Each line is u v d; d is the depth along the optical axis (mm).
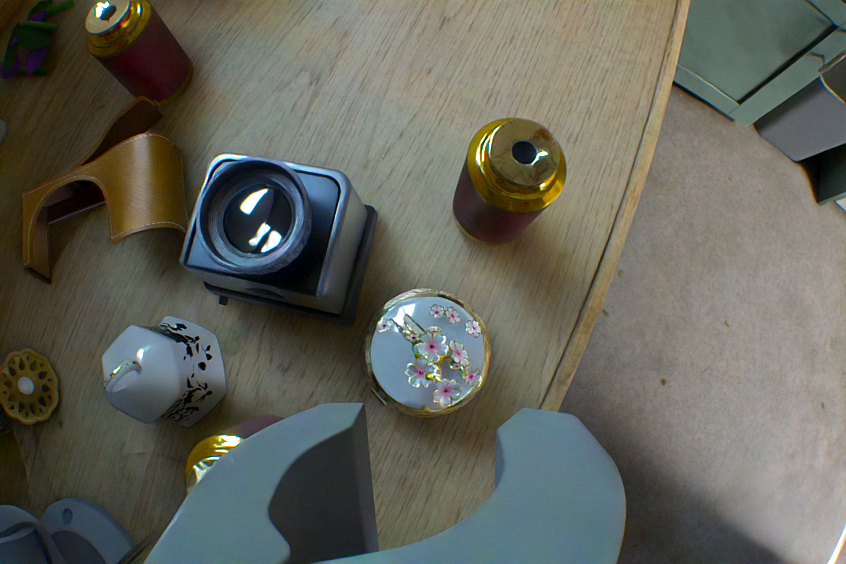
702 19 924
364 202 334
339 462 121
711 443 1208
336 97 341
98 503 311
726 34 921
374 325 279
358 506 131
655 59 349
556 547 73
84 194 328
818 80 915
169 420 312
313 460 111
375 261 330
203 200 228
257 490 90
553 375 326
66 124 338
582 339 327
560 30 350
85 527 290
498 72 345
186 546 73
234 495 88
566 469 97
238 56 344
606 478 92
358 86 342
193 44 345
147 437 317
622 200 339
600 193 337
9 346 320
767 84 975
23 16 350
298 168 251
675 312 1240
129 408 256
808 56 794
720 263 1255
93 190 328
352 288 303
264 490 91
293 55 344
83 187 323
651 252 1253
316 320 326
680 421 1213
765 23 807
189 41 345
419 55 345
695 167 1279
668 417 1214
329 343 325
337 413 138
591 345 1229
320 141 338
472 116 341
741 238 1263
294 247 227
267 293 283
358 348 325
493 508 84
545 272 331
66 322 323
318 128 338
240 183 238
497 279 331
